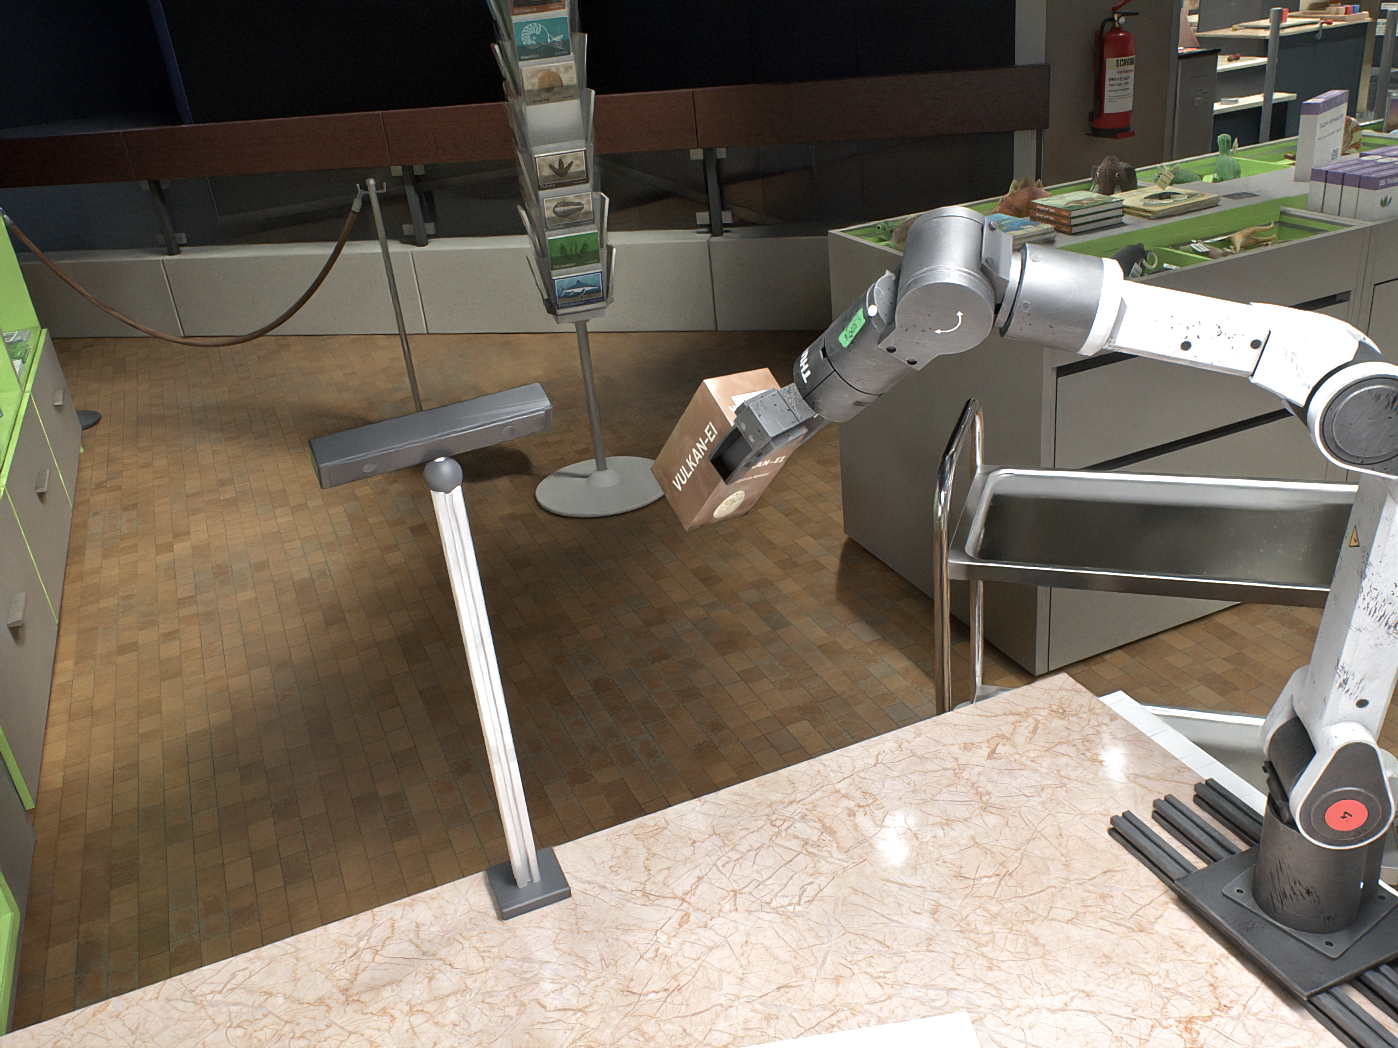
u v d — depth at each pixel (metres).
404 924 1.018
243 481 4.415
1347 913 0.870
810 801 1.109
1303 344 0.697
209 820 2.630
